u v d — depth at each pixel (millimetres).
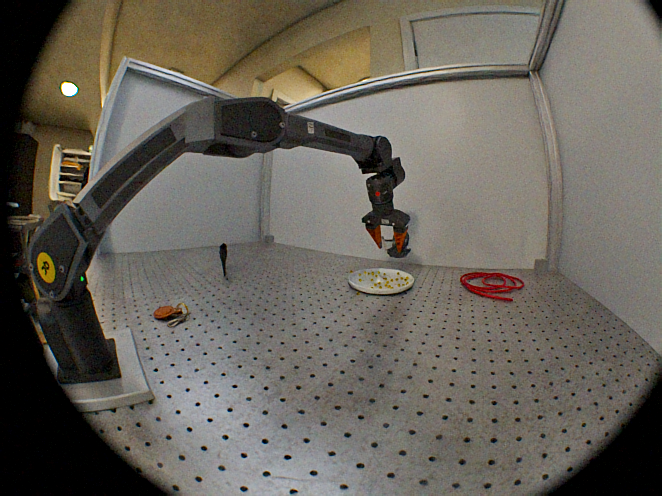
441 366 190
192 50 1184
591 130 253
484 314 302
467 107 624
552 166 454
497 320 272
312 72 1895
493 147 583
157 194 557
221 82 1685
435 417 112
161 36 845
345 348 240
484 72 575
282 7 999
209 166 773
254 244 928
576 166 345
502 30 577
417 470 55
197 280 396
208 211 772
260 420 100
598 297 199
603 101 183
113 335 94
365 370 195
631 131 120
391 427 107
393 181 474
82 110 984
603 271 204
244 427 86
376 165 436
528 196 523
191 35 1002
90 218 73
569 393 67
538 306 279
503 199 565
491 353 192
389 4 834
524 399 95
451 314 323
